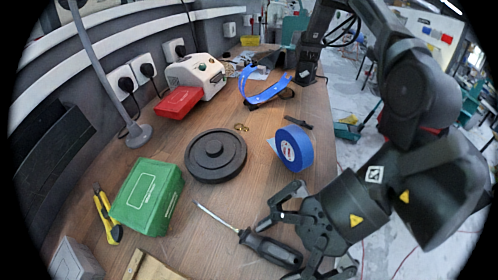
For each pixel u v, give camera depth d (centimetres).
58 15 11.6
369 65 359.8
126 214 17.5
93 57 18.8
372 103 216.1
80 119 19.7
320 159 31.7
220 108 44.3
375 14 11.0
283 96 48.5
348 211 11.4
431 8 258.8
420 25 207.5
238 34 95.7
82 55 19.2
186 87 42.4
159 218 19.1
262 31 170.9
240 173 29.7
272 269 18.1
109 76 28.5
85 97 25.8
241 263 18.7
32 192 9.6
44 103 15.3
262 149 33.8
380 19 9.7
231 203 25.5
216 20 66.0
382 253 78.3
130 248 18.3
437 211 5.0
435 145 6.1
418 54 7.6
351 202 11.5
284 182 28.3
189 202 25.4
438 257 57.8
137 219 17.2
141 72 38.5
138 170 23.0
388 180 10.4
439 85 6.0
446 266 47.7
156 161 24.5
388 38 9.5
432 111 6.8
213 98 48.1
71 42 17.6
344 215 11.5
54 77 14.5
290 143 25.9
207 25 60.7
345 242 12.5
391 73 10.0
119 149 33.5
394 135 10.3
